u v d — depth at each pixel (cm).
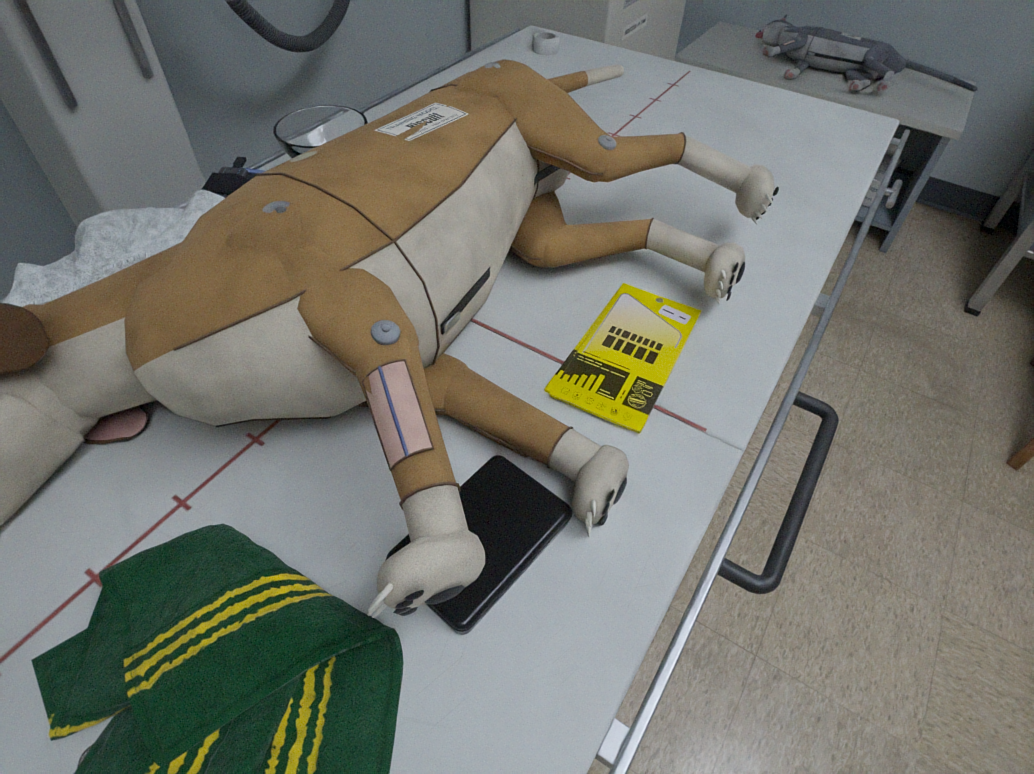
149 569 39.8
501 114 58.1
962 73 196.8
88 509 45.1
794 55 195.4
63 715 34.6
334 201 43.5
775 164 82.5
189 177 84.4
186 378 39.3
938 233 214.0
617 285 64.2
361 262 41.6
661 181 78.7
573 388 53.4
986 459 148.0
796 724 107.9
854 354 171.7
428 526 33.2
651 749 104.9
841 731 107.2
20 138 85.7
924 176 184.0
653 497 47.0
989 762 104.0
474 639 39.5
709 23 230.0
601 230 62.2
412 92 95.1
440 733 35.8
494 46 109.0
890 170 83.2
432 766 34.7
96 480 46.8
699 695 110.9
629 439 50.7
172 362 39.2
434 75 99.8
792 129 89.8
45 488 46.2
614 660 38.8
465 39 159.6
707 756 104.3
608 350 56.7
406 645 39.2
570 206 74.2
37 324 41.2
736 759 104.0
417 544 31.9
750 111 93.5
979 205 217.6
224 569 39.3
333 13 109.2
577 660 38.8
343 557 43.1
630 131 87.9
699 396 54.1
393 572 30.9
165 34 96.4
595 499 42.1
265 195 44.5
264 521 44.9
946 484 142.9
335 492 46.7
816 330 60.9
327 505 45.9
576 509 43.3
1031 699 111.1
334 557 43.1
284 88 119.6
